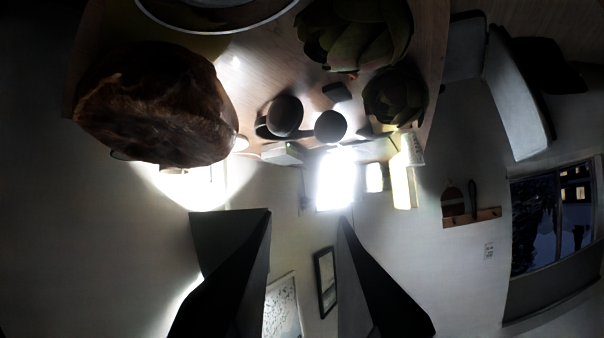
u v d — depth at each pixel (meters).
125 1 0.099
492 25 0.414
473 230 1.299
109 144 0.198
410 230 1.507
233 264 0.078
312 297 1.104
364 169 1.209
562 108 0.933
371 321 0.060
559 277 0.806
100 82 0.091
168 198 0.491
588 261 0.618
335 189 0.909
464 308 1.225
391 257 1.542
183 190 0.543
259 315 0.091
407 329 0.055
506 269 1.121
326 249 1.363
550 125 0.338
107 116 0.134
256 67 0.285
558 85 0.646
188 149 0.202
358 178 1.119
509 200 1.164
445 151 1.447
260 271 0.094
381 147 0.811
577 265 0.703
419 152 0.678
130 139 0.187
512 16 0.704
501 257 1.160
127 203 0.374
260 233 0.099
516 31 0.820
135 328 0.286
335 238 1.559
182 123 0.148
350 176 1.049
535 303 0.892
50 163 0.183
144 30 0.149
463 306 1.233
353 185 1.105
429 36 0.230
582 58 0.642
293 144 0.709
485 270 1.207
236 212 0.460
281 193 1.018
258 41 0.230
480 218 1.270
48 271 0.130
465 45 0.570
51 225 0.169
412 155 0.675
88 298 0.206
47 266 0.132
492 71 0.593
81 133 0.264
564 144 0.934
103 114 0.130
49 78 0.153
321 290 1.170
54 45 0.138
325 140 0.466
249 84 0.327
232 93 0.344
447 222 1.379
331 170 0.844
